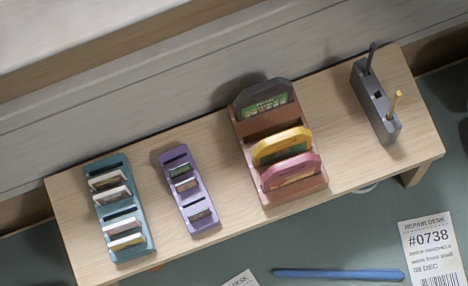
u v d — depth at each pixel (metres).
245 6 0.534
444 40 0.741
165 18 0.489
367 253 0.741
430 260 0.733
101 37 0.484
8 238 0.781
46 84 0.539
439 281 0.729
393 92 0.646
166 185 0.653
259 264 0.750
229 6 0.526
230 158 0.651
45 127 0.582
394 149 0.638
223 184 0.648
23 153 0.614
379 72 0.650
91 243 0.651
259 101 0.606
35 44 0.483
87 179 0.644
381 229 0.744
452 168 0.746
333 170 0.640
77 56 0.496
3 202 0.735
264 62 0.611
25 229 0.783
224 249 0.756
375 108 0.607
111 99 0.576
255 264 0.751
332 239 0.747
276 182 0.603
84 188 0.660
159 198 0.652
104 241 0.650
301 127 0.581
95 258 0.649
